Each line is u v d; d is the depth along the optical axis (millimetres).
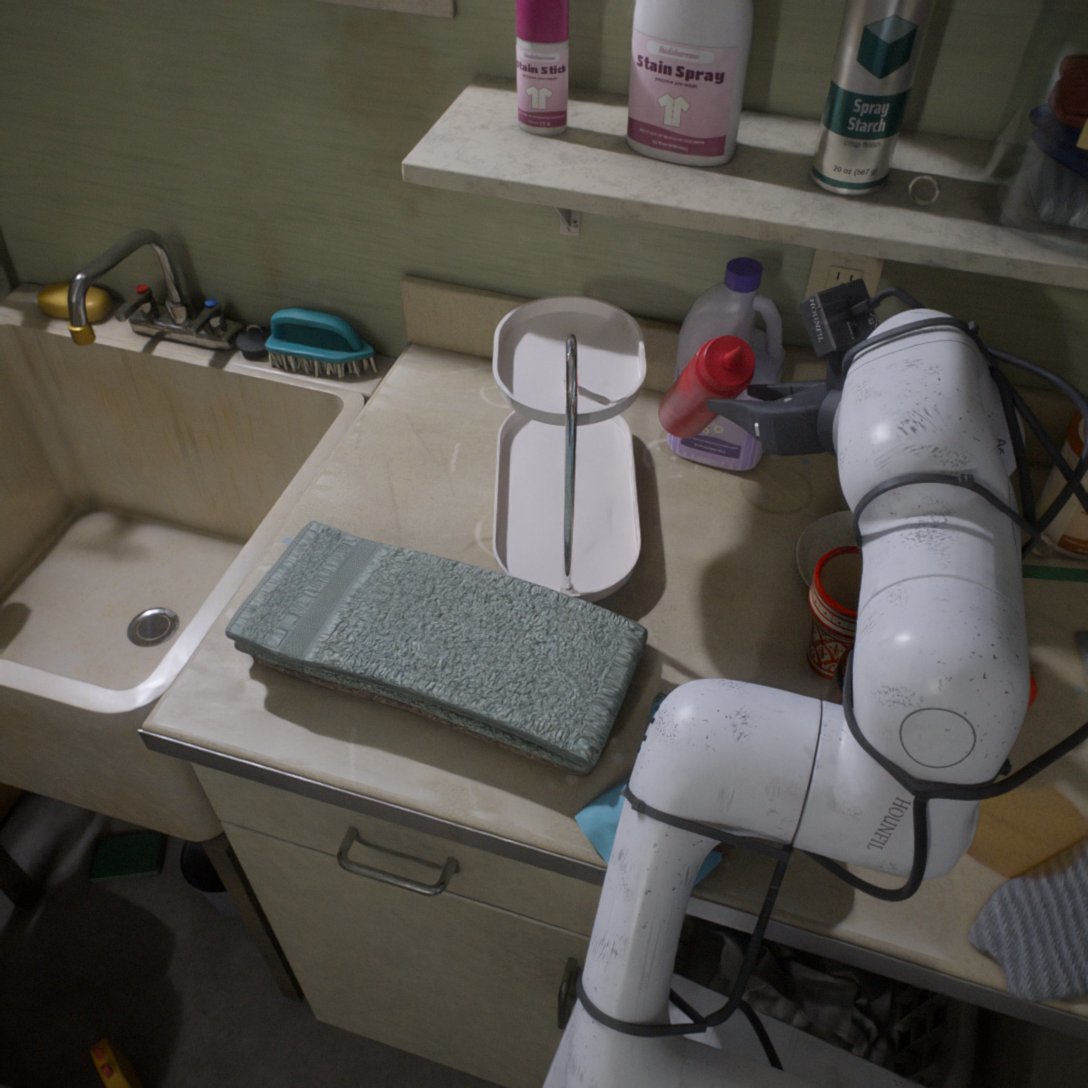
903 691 457
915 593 481
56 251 1385
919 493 524
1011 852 811
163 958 1644
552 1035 1198
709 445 1096
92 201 1301
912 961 755
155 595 1470
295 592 914
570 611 900
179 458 1454
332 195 1178
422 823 847
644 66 844
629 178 870
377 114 1087
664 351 1164
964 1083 1178
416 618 893
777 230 826
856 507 541
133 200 1278
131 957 1645
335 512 1072
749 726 521
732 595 993
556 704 831
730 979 1480
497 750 873
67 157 1262
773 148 907
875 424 538
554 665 859
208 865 1689
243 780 945
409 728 888
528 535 1028
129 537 1549
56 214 1336
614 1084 520
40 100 1214
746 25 803
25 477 1477
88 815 1816
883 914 776
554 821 828
